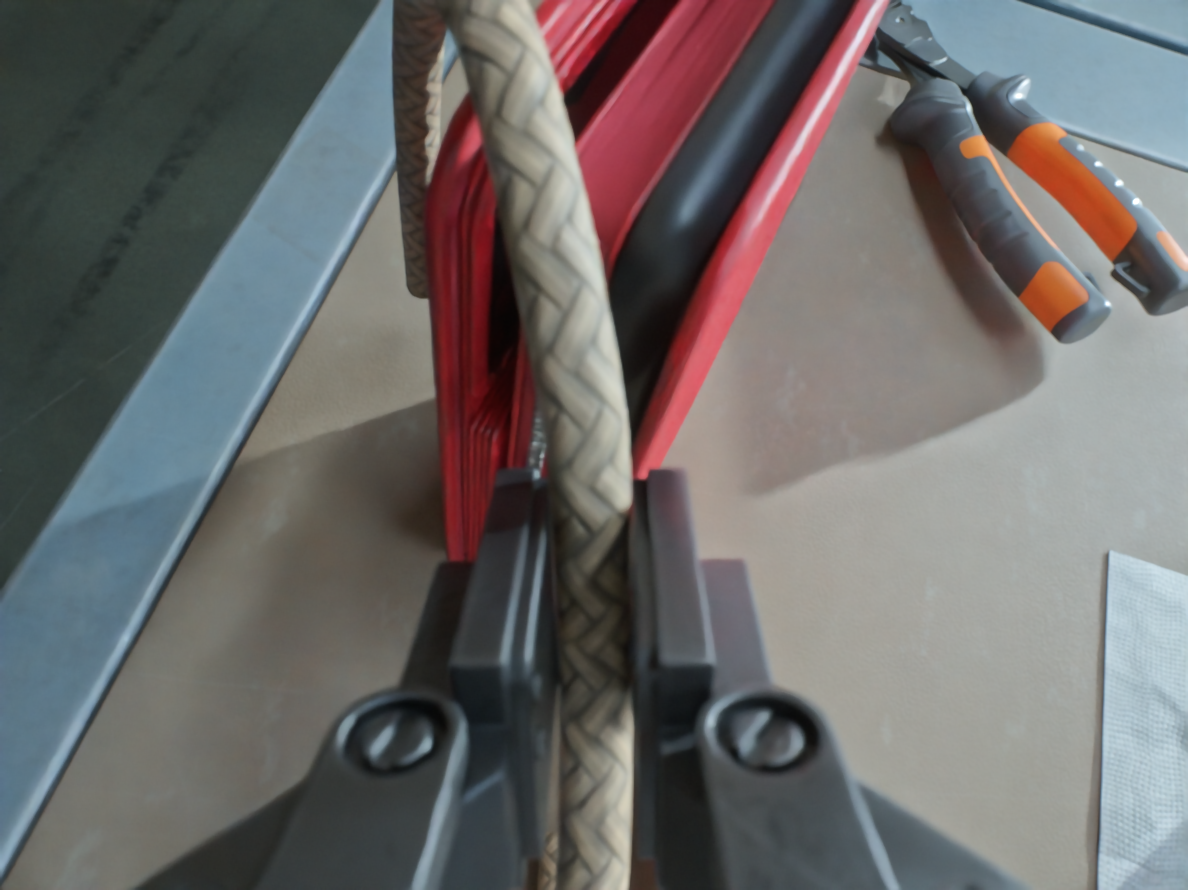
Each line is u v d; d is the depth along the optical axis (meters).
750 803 0.070
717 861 0.069
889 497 0.287
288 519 0.256
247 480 0.260
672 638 0.084
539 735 0.092
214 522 0.253
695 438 0.287
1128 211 0.321
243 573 0.248
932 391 0.308
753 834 0.068
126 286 1.281
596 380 0.100
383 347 0.285
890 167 0.352
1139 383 0.322
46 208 1.319
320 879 0.065
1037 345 0.323
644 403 0.139
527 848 0.095
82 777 0.220
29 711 0.226
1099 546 0.290
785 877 0.064
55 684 0.230
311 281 0.293
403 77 0.173
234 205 1.368
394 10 0.153
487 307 0.141
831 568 0.273
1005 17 0.406
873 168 0.351
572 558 0.109
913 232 0.339
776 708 0.081
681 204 0.112
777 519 0.278
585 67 0.128
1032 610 0.277
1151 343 0.331
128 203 1.342
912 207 0.344
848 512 0.283
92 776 0.221
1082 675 0.270
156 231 1.328
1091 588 0.283
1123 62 0.404
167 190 1.363
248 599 0.245
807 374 0.304
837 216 0.337
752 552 0.272
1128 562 0.288
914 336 0.317
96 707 0.231
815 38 0.129
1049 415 0.310
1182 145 0.384
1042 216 0.352
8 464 1.145
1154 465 0.307
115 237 1.314
